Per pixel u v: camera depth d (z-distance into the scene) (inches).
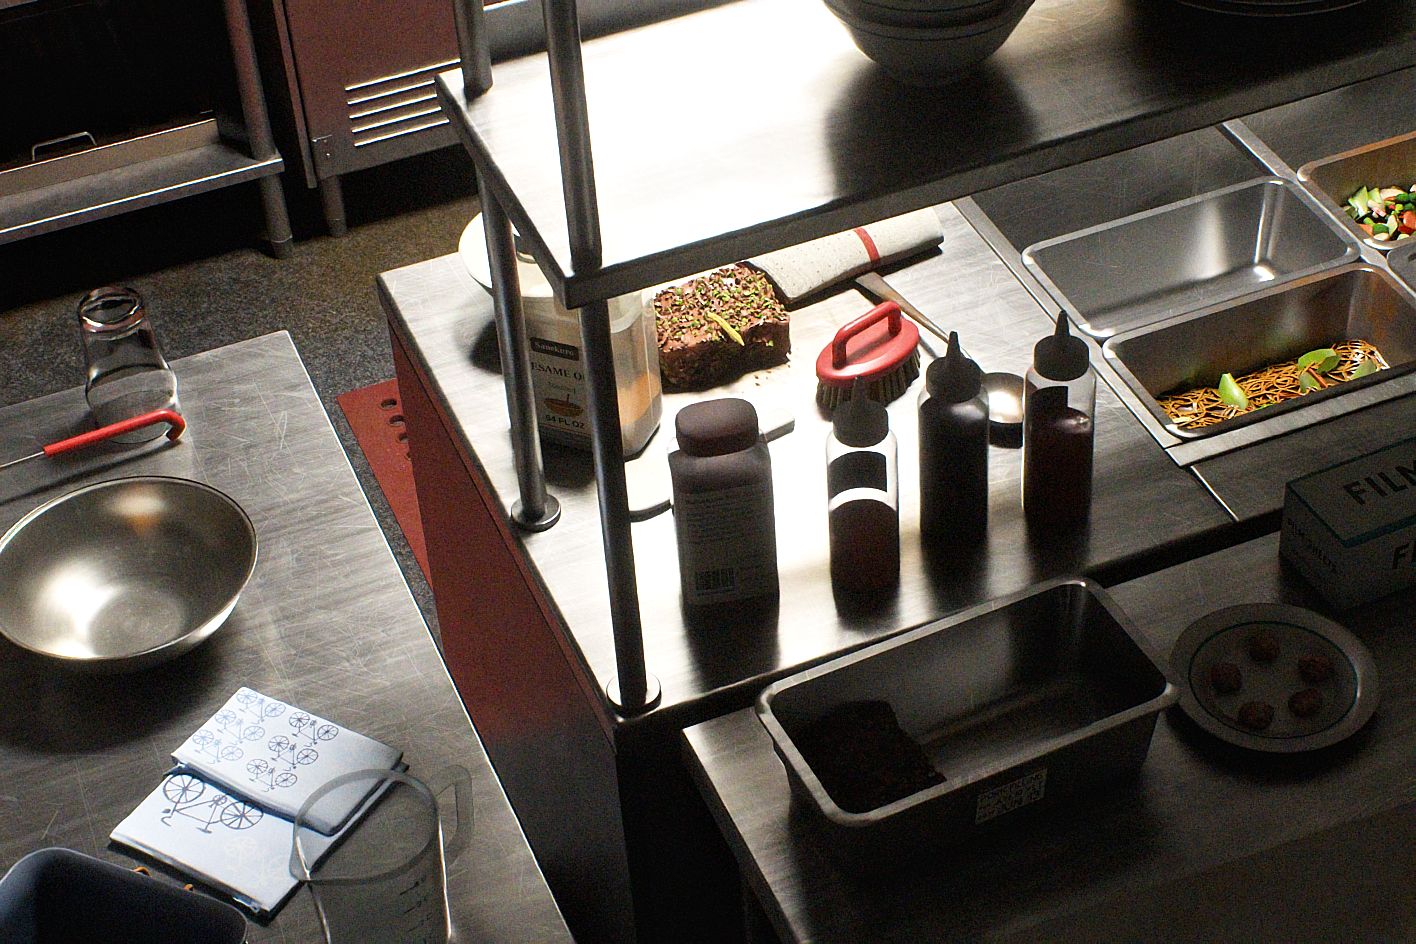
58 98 176.50
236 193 180.98
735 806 87.53
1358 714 88.04
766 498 91.31
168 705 94.94
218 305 171.28
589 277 78.98
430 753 92.38
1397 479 92.92
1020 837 85.81
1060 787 85.68
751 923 94.21
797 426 102.34
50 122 171.47
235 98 175.58
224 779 91.14
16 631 95.72
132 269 174.85
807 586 95.42
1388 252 109.27
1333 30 86.76
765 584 93.76
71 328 170.25
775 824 86.83
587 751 96.61
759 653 92.94
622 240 80.12
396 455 158.09
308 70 166.06
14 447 106.61
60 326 170.48
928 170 82.03
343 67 166.88
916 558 96.23
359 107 169.00
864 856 83.38
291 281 172.86
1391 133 124.03
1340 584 91.80
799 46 87.96
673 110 85.44
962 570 95.60
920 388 103.69
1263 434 100.21
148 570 99.89
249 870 88.09
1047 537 96.69
